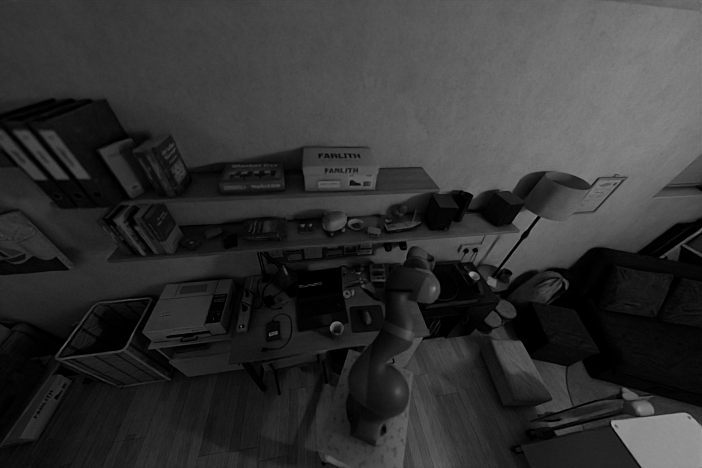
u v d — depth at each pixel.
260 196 1.020
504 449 1.616
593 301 2.149
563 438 1.278
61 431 1.558
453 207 1.317
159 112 0.956
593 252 2.313
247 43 0.855
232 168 1.075
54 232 1.244
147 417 1.636
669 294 1.980
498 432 1.684
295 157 1.175
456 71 1.027
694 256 2.420
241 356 1.293
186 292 1.538
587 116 1.280
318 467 1.499
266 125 1.053
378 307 1.565
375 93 1.035
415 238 1.374
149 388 1.763
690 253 2.419
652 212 2.005
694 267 1.977
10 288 1.453
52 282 1.474
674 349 1.842
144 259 1.156
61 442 1.519
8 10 0.717
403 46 0.936
